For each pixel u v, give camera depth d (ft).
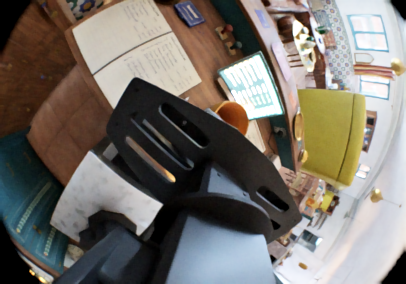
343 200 13.453
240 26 1.263
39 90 1.095
